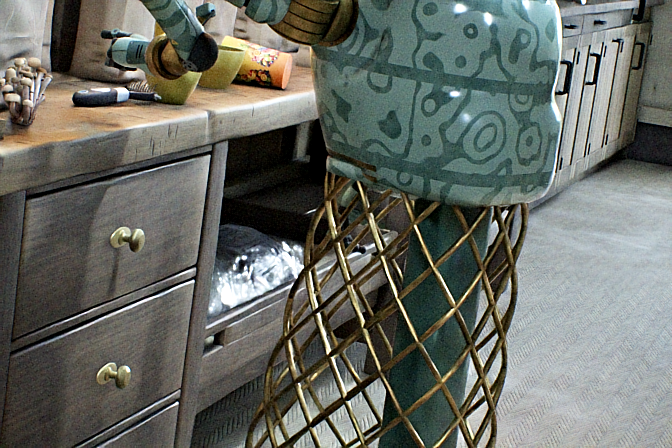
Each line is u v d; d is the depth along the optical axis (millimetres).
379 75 2426
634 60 9081
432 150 2398
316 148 5897
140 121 2747
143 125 2721
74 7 3203
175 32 2527
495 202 2433
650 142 9615
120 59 2669
